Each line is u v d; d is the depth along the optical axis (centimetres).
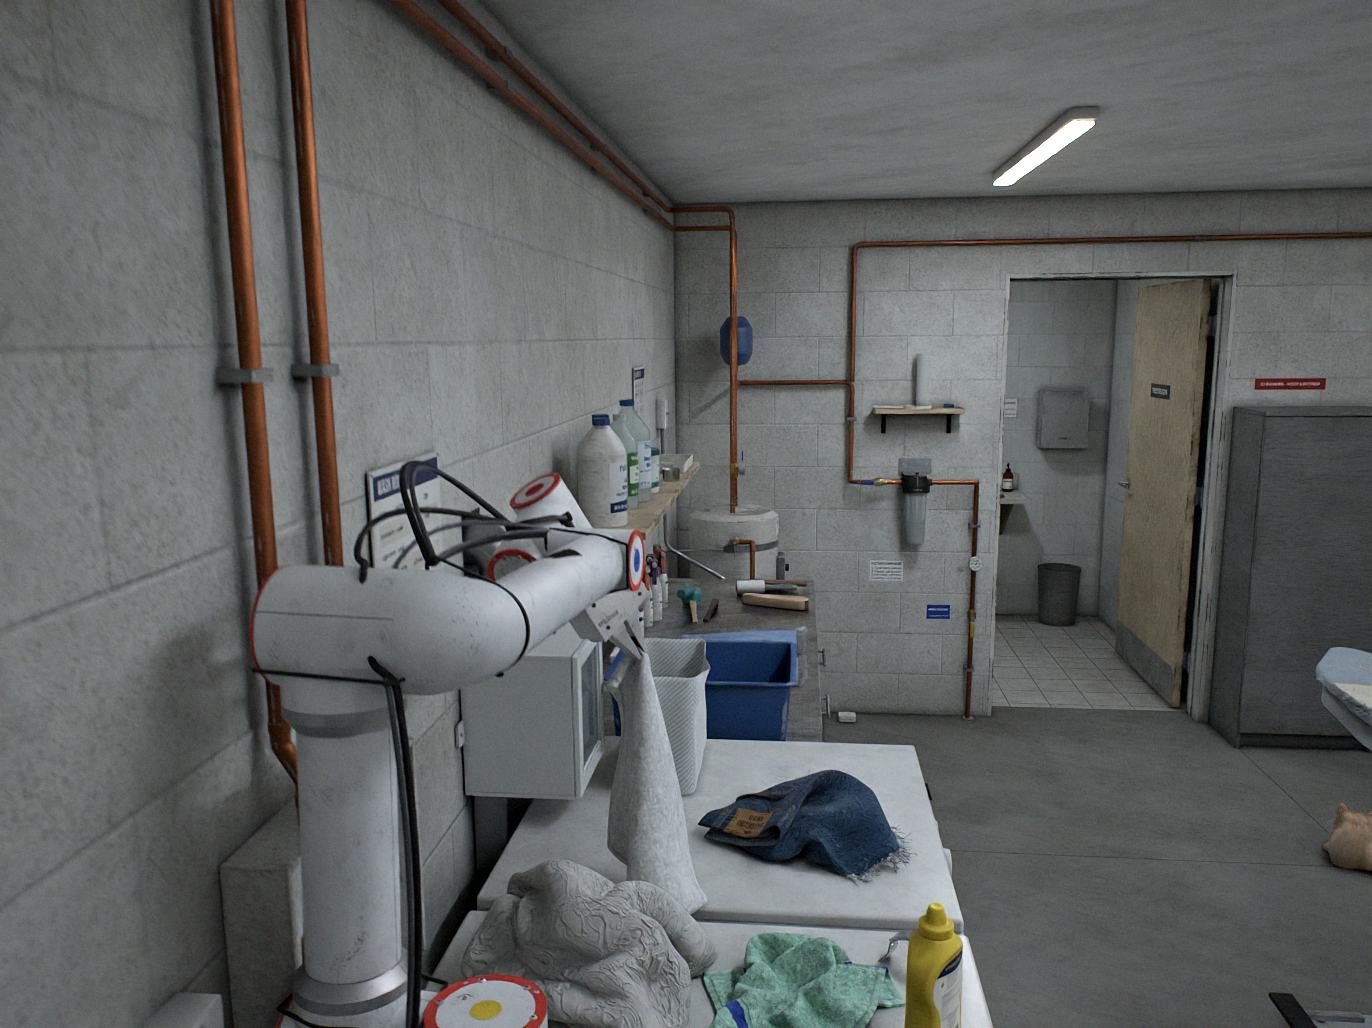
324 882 98.3
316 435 124.1
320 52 128.1
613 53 227.8
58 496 83.4
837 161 372.2
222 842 107.8
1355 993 295.5
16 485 78.9
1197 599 501.5
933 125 309.8
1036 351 667.4
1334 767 448.4
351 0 136.8
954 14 202.4
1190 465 499.3
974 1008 135.3
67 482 84.4
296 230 122.5
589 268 293.4
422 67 162.7
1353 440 440.0
